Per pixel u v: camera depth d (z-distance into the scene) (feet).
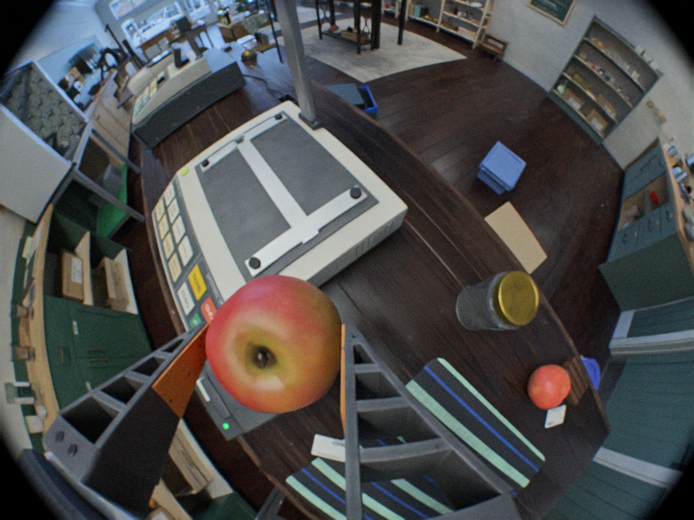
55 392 0.916
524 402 0.957
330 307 0.290
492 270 1.224
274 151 1.125
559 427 0.856
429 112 5.809
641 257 2.637
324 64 6.992
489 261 1.242
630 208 4.245
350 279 1.235
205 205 1.048
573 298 3.955
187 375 0.215
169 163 1.617
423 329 1.140
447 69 6.888
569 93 5.686
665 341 1.585
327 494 0.837
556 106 6.583
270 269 0.918
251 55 2.183
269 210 1.006
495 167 4.503
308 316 0.246
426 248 1.278
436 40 8.174
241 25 4.079
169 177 1.556
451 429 0.948
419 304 1.182
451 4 6.663
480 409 0.972
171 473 2.367
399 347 1.116
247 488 2.908
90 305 2.429
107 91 4.623
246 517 2.204
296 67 0.802
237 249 0.951
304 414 1.013
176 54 1.172
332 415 1.011
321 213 0.973
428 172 1.447
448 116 5.766
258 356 0.239
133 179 5.631
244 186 1.059
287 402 0.222
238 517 2.083
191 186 1.099
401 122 5.637
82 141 2.503
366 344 0.245
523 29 5.421
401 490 0.834
